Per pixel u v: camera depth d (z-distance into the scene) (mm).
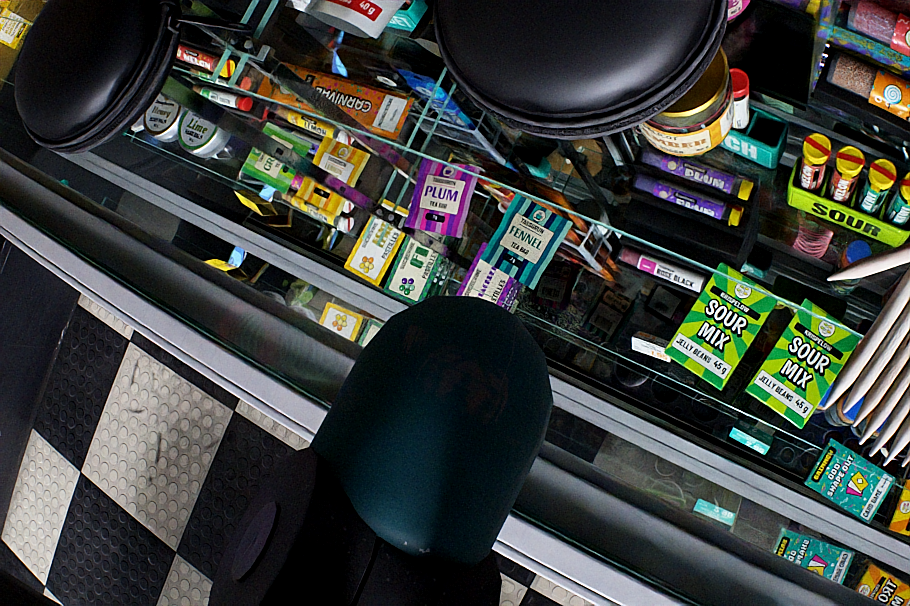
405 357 106
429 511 99
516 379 107
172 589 1355
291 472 108
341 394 112
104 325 1507
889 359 170
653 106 184
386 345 110
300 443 1303
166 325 248
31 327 1453
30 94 249
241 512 1325
